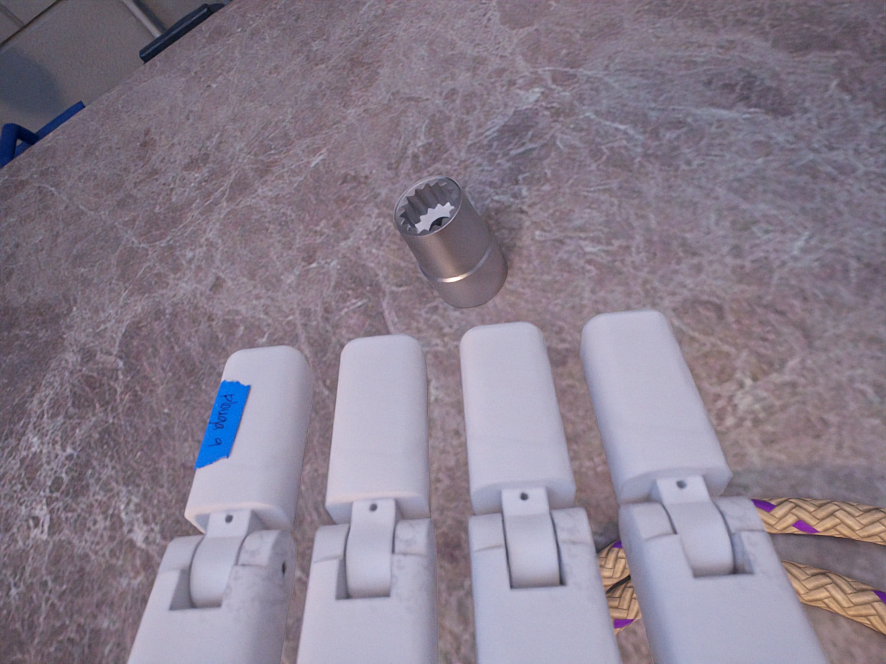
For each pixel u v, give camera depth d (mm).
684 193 201
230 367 90
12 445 295
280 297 262
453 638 167
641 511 68
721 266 184
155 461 248
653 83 229
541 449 74
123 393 277
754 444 158
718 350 173
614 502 166
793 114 197
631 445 73
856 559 138
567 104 243
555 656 57
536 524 69
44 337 328
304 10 375
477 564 65
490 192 238
